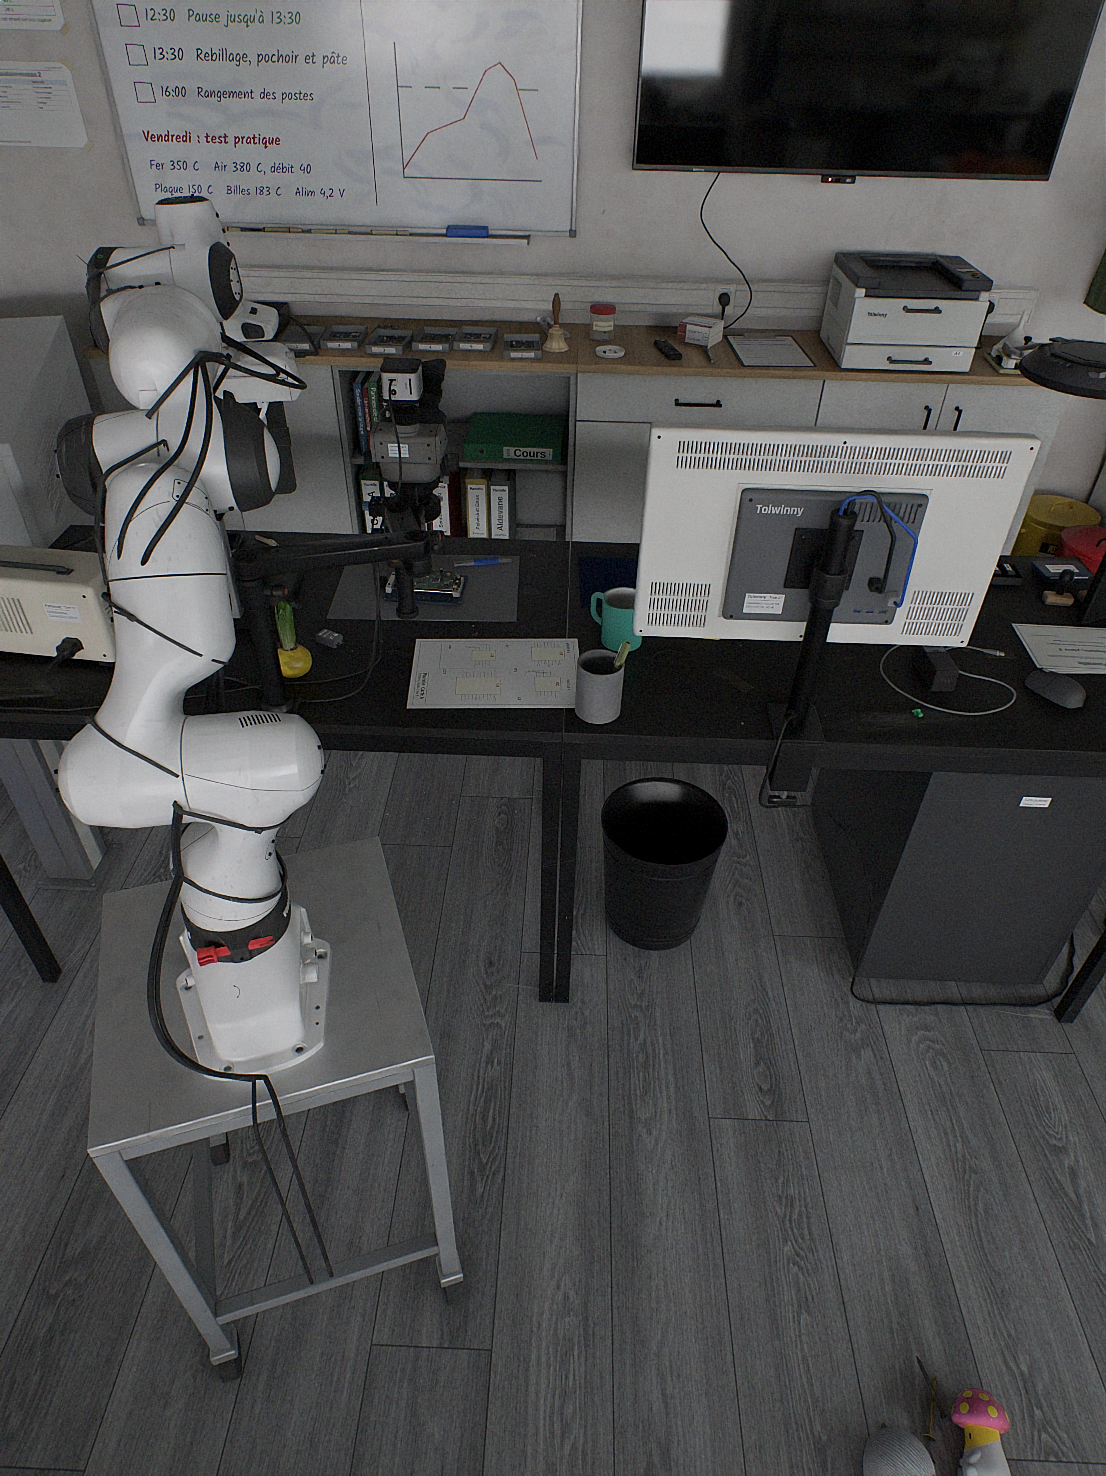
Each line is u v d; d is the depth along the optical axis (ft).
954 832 5.574
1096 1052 6.193
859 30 8.224
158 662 2.858
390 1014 3.633
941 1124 5.776
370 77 8.767
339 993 3.704
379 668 5.296
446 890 7.193
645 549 4.596
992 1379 4.715
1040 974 6.418
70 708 4.932
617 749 4.940
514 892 7.191
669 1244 5.193
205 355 3.079
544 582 6.097
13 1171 5.441
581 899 7.148
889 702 5.133
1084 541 9.720
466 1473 4.376
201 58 8.717
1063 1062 6.130
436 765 8.344
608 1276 5.058
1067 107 8.530
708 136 8.767
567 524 10.189
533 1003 6.408
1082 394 4.527
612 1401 4.611
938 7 8.104
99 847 7.289
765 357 9.272
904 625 4.838
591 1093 5.894
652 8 8.175
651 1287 5.019
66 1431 4.474
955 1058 6.138
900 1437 4.273
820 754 4.914
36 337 7.958
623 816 6.821
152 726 2.905
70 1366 4.683
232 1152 5.554
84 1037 6.137
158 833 7.614
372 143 9.106
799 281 9.766
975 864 5.743
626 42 8.564
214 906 3.271
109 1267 5.046
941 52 8.304
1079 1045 6.232
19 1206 5.287
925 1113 5.831
